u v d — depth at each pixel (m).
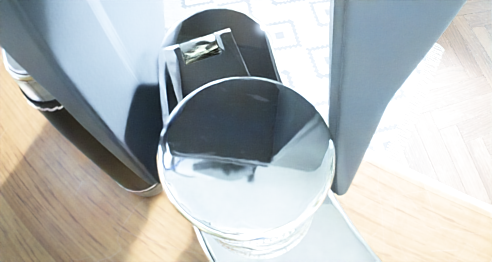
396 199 0.135
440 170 0.996
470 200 0.137
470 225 0.130
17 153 0.121
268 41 0.064
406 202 0.135
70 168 0.124
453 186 0.969
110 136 0.051
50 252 0.101
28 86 0.056
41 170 0.120
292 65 1.147
